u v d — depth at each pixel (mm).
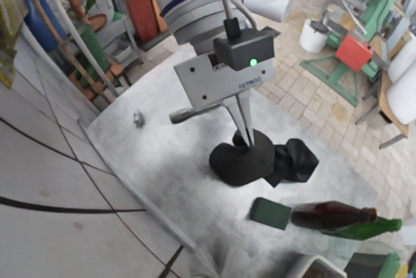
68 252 95
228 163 357
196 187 456
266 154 339
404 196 1173
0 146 86
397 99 975
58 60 1315
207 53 197
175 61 623
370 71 1153
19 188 90
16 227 60
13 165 97
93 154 384
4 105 120
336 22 1257
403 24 918
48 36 543
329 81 1618
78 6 875
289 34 1994
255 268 375
